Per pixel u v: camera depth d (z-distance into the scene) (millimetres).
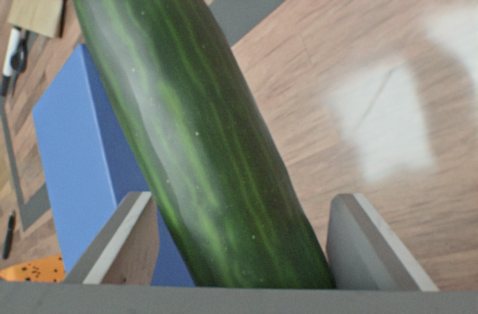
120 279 84
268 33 238
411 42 178
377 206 199
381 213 198
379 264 76
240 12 252
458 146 168
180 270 252
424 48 174
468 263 170
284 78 233
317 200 226
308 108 223
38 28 450
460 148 168
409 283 69
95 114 245
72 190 282
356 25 196
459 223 171
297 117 229
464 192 168
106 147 243
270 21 236
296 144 232
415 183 184
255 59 248
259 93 248
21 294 52
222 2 263
